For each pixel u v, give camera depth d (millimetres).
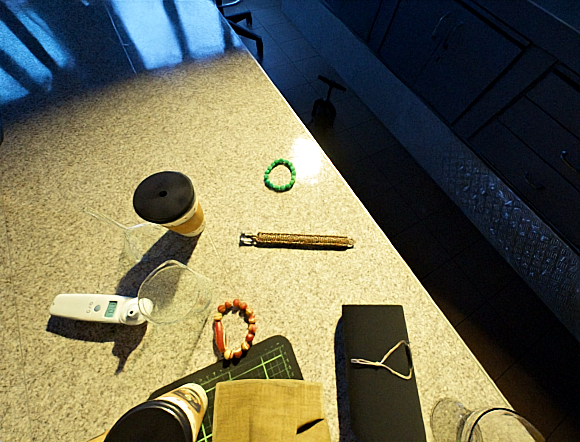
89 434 277
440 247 1381
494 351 1172
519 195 1186
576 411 1096
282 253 387
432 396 323
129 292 343
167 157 444
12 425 275
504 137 1123
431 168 1558
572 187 988
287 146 480
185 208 288
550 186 1051
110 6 621
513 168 1146
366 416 250
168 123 478
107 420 284
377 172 1567
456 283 1299
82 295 315
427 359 341
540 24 855
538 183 1085
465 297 1271
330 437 283
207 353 321
